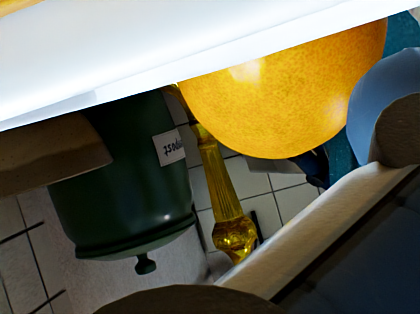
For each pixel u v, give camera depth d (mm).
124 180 926
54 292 1139
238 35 107
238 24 105
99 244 949
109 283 1353
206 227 1879
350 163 476
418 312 52
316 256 54
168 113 990
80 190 932
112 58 112
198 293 51
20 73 118
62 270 1204
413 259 54
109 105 927
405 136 66
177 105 1858
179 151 980
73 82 115
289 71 242
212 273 1915
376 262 53
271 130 261
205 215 1875
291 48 238
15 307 1027
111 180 924
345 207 59
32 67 117
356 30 244
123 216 929
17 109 119
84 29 114
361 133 99
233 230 820
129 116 934
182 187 973
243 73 246
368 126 98
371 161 67
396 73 97
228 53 190
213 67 193
